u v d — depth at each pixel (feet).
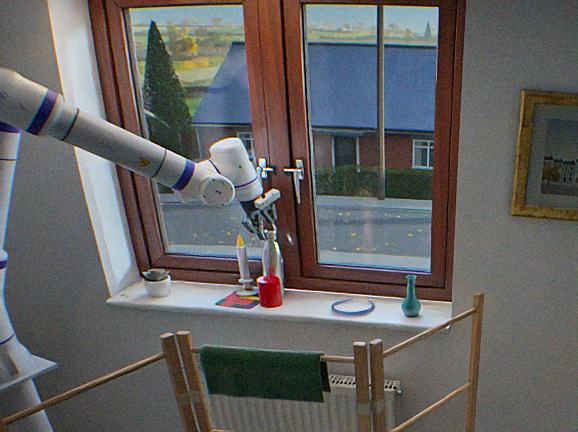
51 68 5.551
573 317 6.690
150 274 6.977
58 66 5.539
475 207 6.085
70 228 6.599
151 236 7.279
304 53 5.967
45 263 6.894
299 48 5.896
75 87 5.844
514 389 7.312
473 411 6.799
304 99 6.208
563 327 6.773
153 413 8.102
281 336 7.194
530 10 4.993
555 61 5.222
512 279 6.502
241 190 6.262
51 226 6.602
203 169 5.555
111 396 8.004
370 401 5.305
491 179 5.905
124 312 7.201
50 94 4.487
